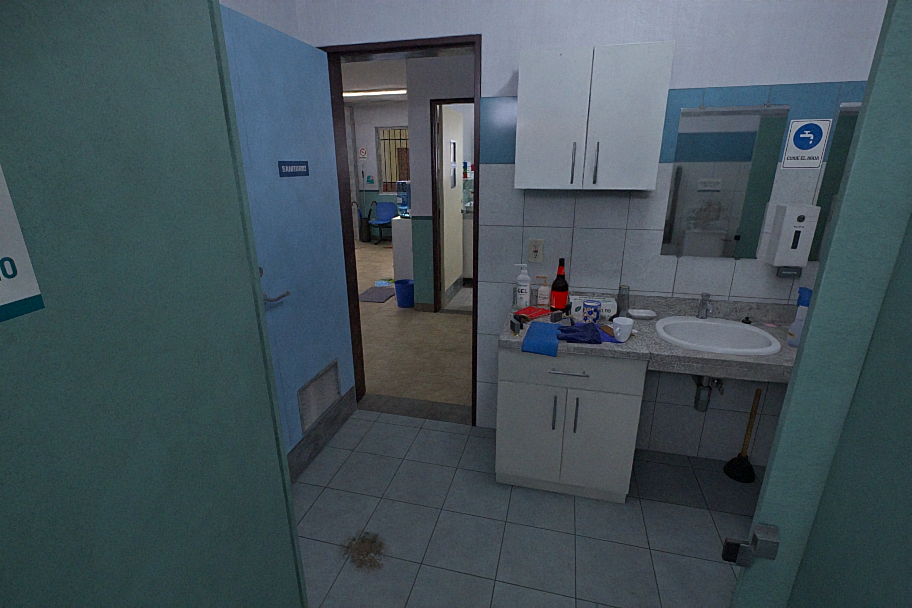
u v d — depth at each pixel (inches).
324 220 92.02
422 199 174.97
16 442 14.42
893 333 20.06
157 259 20.47
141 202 19.46
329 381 100.07
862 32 67.66
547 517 79.35
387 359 143.88
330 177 93.16
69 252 16.14
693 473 90.31
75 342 16.44
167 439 21.33
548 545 73.56
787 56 70.81
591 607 63.26
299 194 82.69
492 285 95.03
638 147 71.79
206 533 24.49
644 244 84.81
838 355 22.12
